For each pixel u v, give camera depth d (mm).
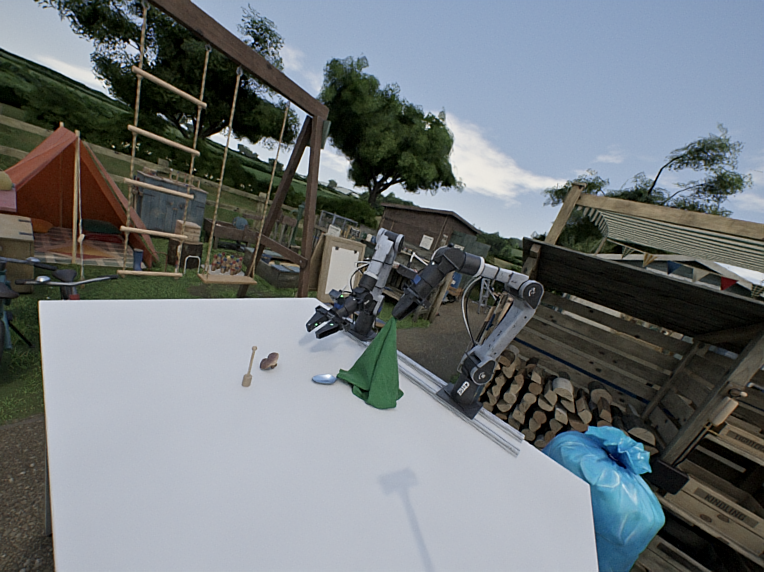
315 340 965
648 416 1726
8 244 1781
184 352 674
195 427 494
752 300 1119
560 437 1385
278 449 508
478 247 8988
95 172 2729
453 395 851
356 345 1039
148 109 13877
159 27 11837
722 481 1422
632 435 1545
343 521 427
